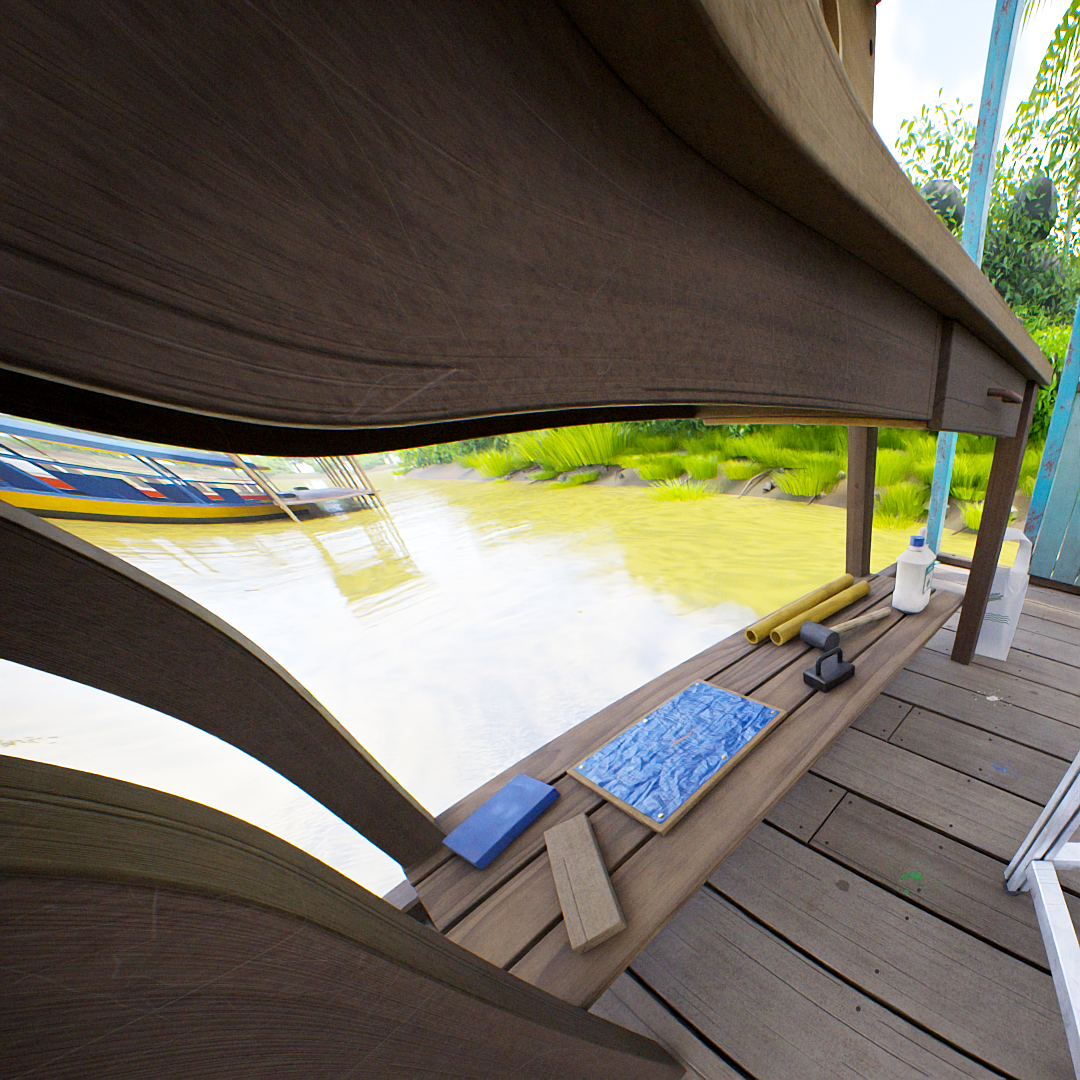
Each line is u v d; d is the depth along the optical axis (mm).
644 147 124
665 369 179
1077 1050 420
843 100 143
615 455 8902
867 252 241
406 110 87
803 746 672
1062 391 1458
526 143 102
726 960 601
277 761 305
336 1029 125
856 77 568
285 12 78
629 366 164
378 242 88
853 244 229
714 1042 514
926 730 1063
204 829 105
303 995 114
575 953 397
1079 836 808
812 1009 554
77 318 71
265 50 77
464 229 98
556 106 104
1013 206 8132
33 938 78
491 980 222
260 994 105
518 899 437
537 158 104
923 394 425
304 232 82
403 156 88
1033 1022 542
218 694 264
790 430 7256
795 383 259
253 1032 106
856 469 1125
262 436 253
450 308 102
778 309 217
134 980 87
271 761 301
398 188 88
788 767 633
